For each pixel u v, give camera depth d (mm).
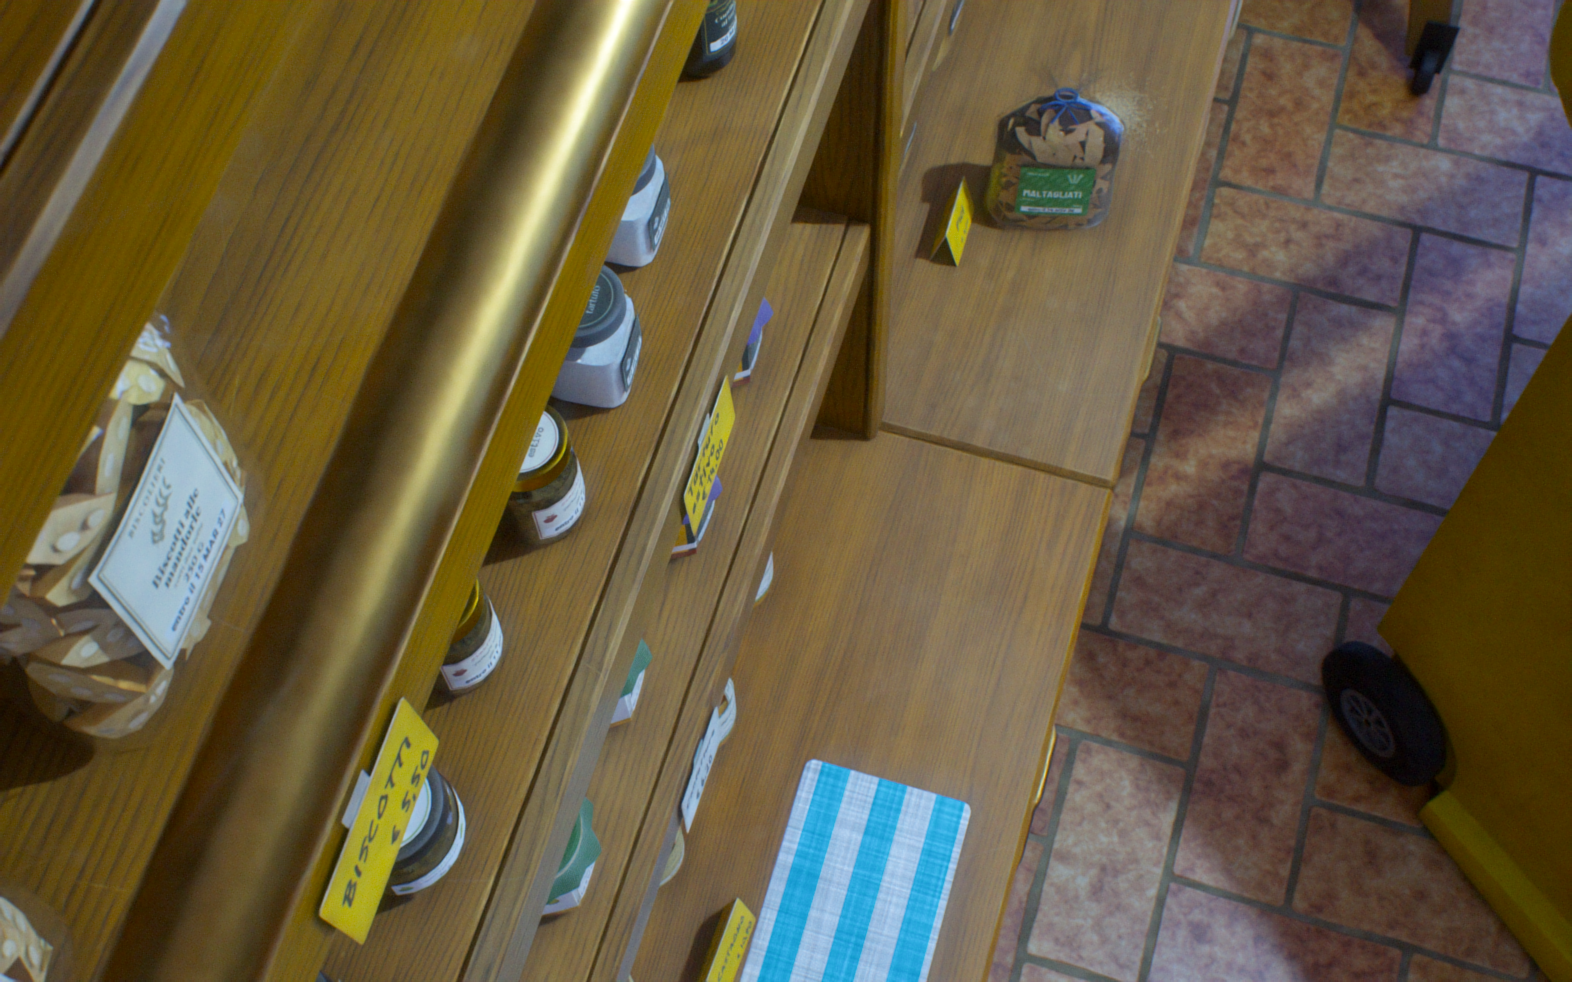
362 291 678
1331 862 2415
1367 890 2396
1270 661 2539
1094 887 2425
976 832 1552
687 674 1268
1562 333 1715
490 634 898
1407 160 2871
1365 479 2646
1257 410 2705
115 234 377
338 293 679
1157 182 1816
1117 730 2514
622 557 956
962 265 1791
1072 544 1657
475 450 353
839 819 1564
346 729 326
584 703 923
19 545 372
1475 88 2920
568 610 946
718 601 1292
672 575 1301
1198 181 2883
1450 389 2696
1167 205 1803
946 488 1691
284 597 332
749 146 1061
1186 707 2520
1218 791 2467
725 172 1054
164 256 399
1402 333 2741
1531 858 2256
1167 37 1891
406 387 346
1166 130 1841
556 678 930
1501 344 2721
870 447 1715
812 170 1383
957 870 1540
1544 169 2846
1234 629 2563
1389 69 2948
